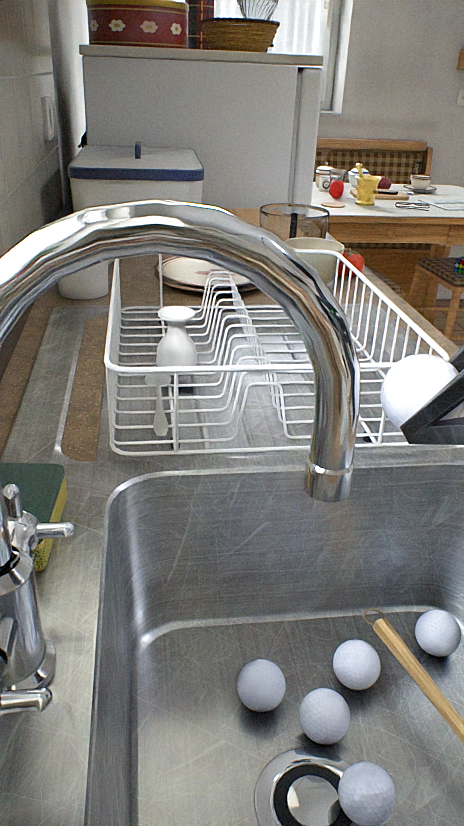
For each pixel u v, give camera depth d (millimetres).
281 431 657
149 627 627
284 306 290
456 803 492
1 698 299
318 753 523
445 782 506
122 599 567
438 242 2491
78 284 969
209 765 512
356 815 456
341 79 3357
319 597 653
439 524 634
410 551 645
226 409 695
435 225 2458
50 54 1399
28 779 322
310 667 601
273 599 646
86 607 426
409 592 667
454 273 2762
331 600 657
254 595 641
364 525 624
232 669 595
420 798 494
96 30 1489
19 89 1019
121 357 807
